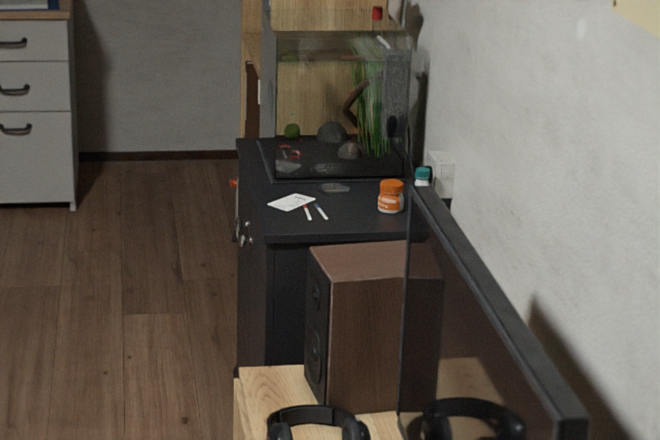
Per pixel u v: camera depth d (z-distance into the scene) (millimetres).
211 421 3277
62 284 4030
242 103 4118
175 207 4697
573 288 1976
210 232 4480
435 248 1864
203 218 4603
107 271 4136
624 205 1766
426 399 1945
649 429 1701
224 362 3579
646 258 1696
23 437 3173
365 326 2242
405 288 2064
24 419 3254
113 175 4999
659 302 1658
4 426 3219
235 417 2451
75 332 3721
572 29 1951
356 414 2305
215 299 3965
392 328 2258
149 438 3189
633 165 1731
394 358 2282
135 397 3378
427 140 2895
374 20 3281
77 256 4242
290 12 3238
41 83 4418
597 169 1863
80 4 4918
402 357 2107
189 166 5131
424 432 1964
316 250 2318
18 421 3244
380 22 3285
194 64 5075
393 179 2714
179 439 3190
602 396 1866
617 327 1802
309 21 3255
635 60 1715
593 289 1891
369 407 2306
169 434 3210
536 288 2154
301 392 2376
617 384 1808
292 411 2252
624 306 1775
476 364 1661
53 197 4577
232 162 5195
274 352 2675
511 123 2268
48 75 4412
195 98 5127
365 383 2285
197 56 5065
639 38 1700
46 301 3910
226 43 5064
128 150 5163
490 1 2377
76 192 4780
